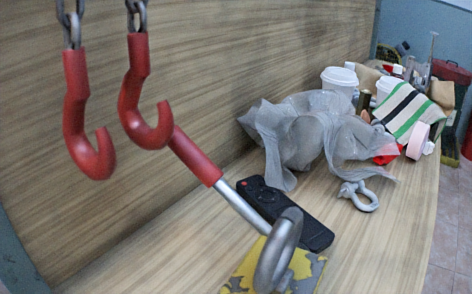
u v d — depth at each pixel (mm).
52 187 230
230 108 436
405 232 347
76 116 183
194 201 397
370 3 1015
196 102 369
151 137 223
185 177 396
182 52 322
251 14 405
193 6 310
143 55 202
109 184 289
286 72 555
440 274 1178
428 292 1094
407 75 692
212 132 417
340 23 752
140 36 195
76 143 195
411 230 350
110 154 175
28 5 163
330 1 647
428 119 527
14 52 168
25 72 181
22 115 189
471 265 1184
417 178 456
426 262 298
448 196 1739
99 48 234
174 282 281
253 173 459
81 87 168
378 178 456
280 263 207
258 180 416
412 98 556
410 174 466
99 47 233
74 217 259
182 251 320
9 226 176
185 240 335
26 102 190
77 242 267
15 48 167
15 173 194
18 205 201
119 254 305
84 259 280
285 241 170
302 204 400
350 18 823
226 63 395
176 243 330
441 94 756
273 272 167
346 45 855
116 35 244
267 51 474
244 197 398
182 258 311
